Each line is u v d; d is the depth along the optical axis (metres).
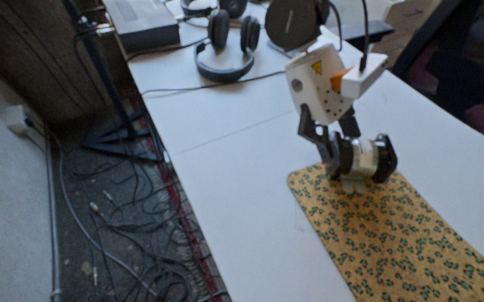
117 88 1.822
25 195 1.060
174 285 1.058
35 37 1.255
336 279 0.355
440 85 0.936
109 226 1.200
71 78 1.454
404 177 0.463
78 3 1.462
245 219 0.403
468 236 0.404
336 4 1.837
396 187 0.448
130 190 1.321
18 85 1.363
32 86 1.391
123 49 0.690
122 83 1.859
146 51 0.689
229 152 0.486
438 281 0.356
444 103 0.953
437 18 0.871
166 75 0.627
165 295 1.018
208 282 1.066
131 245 1.150
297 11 0.281
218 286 1.058
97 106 1.651
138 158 1.432
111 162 1.425
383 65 0.339
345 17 1.809
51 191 1.247
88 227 1.192
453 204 0.437
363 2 0.299
